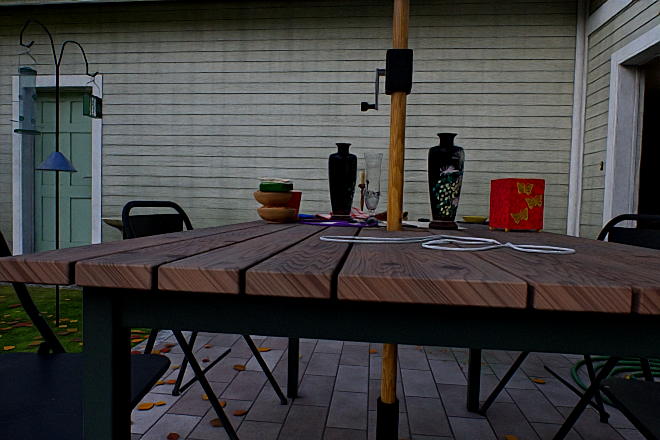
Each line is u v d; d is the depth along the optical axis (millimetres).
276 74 4608
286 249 576
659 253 655
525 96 4342
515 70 4337
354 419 1586
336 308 462
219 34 4656
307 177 4614
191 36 4690
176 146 4763
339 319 463
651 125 5953
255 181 4681
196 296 479
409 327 455
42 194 5137
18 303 3135
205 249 551
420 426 1547
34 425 635
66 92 5049
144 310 486
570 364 2198
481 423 1579
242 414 1600
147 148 4799
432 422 1578
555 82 4306
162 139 4775
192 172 4752
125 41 4772
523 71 4335
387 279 385
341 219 1401
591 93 4092
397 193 1054
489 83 4375
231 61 4650
